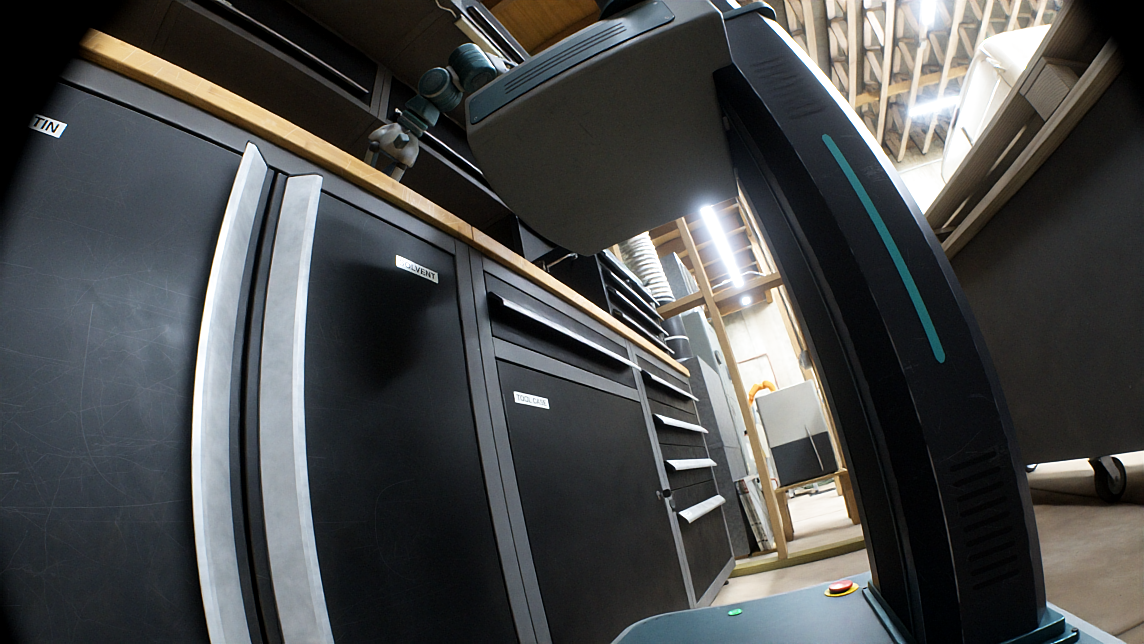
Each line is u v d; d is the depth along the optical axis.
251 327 0.299
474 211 1.475
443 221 0.581
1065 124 0.452
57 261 0.140
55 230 0.135
